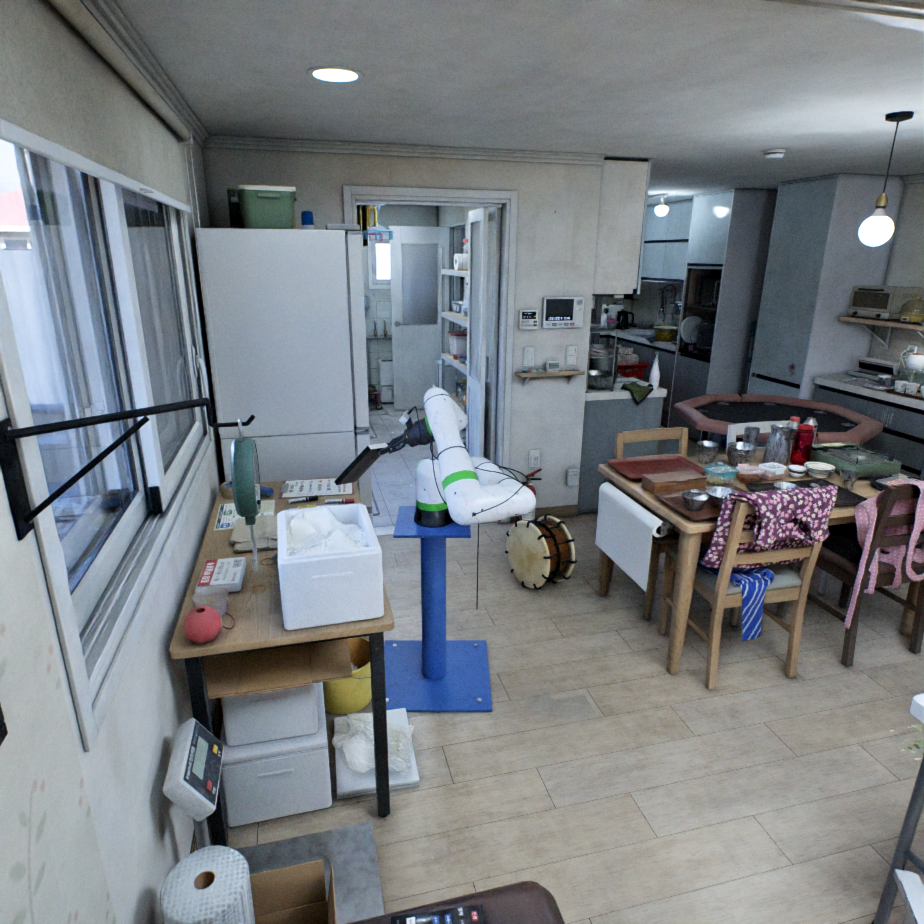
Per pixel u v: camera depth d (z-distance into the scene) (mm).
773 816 2049
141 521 1804
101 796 1153
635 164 3777
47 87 1057
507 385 3976
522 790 2142
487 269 3997
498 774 2207
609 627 3087
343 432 2995
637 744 2347
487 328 4092
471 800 2101
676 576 2622
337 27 1645
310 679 1887
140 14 1566
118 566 1587
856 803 2101
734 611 3074
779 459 3155
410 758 2235
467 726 2431
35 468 950
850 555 2755
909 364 4384
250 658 1975
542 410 4101
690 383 6203
